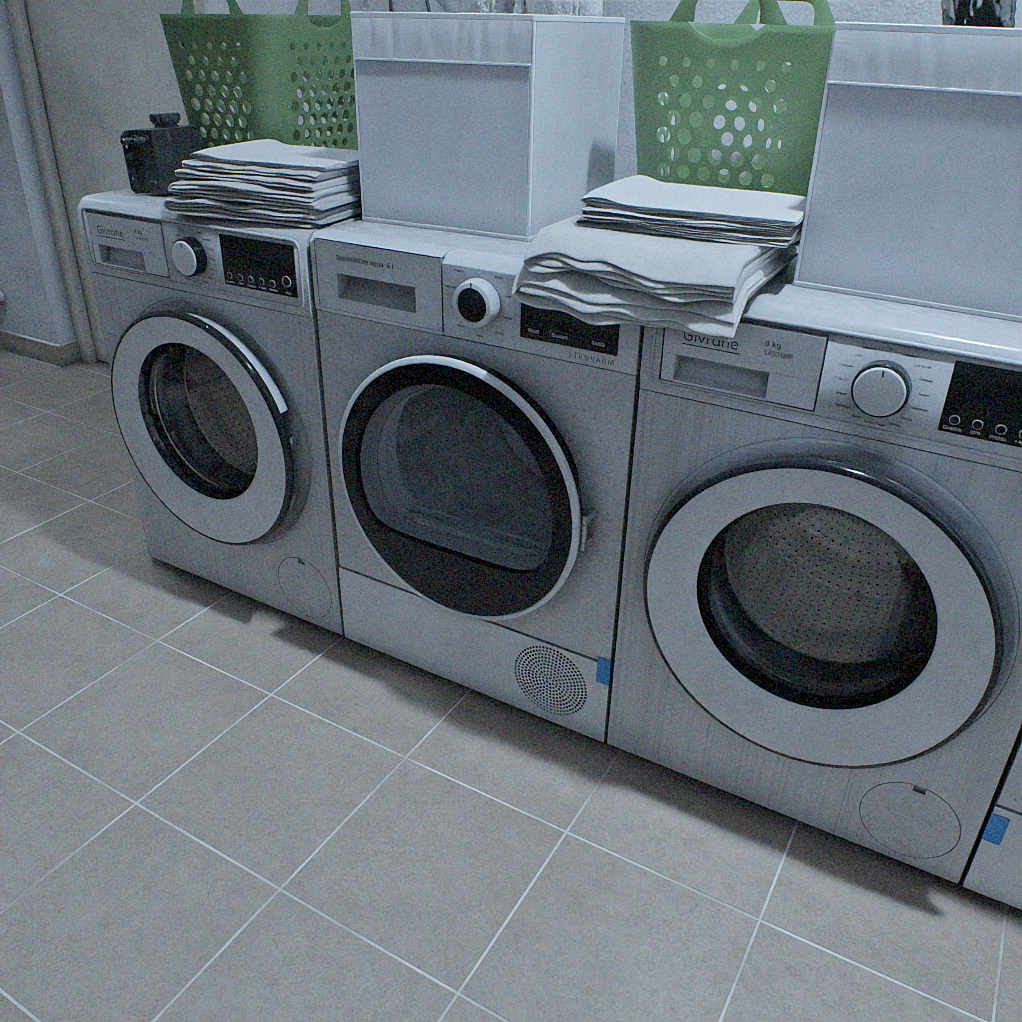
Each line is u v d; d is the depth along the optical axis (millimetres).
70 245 3120
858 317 1104
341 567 1782
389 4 1957
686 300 1134
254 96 1705
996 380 1027
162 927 1279
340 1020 1165
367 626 1814
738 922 1306
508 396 1347
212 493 1842
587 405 1334
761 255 1178
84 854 1387
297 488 1757
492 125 1372
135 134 1692
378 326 1475
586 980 1222
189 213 1569
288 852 1402
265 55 1660
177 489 1872
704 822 1471
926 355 1058
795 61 1275
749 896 1346
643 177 1350
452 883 1358
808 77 1279
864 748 1277
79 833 1422
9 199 3041
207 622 1927
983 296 1108
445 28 1337
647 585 1353
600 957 1253
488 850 1413
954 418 1067
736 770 1477
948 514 1133
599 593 1472
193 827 1440
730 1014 1182
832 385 1129
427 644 1742
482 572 1523
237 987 1202
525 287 1247
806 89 1289
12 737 1607
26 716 1656
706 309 1131
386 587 1734
